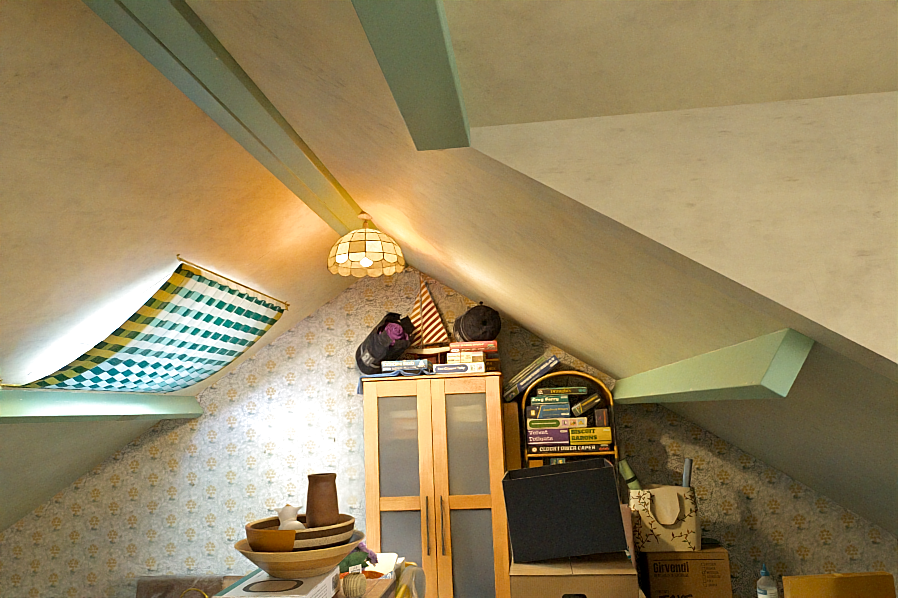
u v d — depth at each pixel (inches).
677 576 147.94
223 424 180.44
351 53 52.35
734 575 160.07
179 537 177.02
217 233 114.85
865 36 46.06
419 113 51.07
